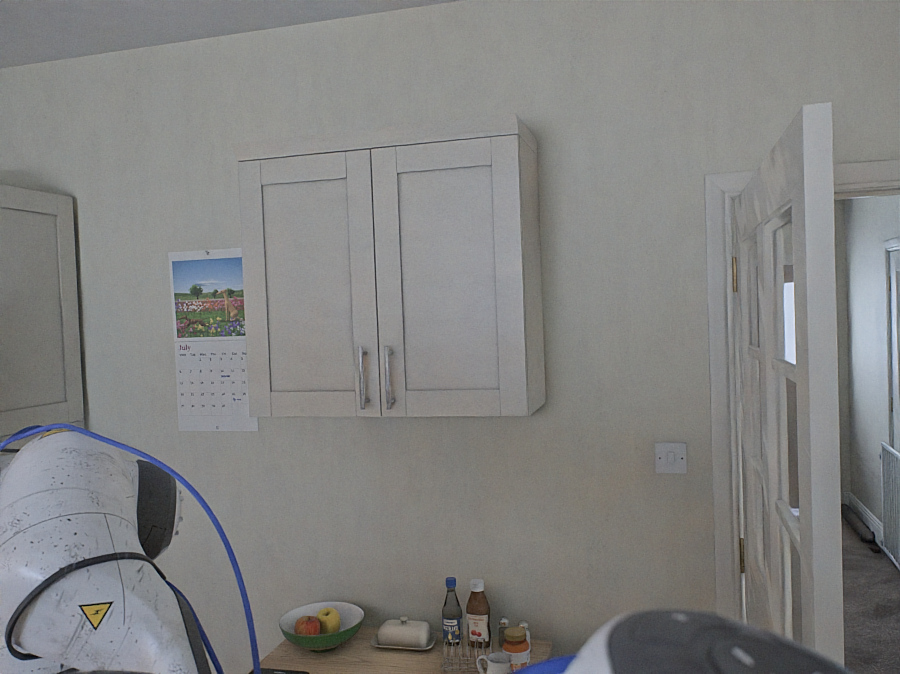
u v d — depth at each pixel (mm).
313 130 2407
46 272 2505
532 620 2284
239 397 2509
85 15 2273
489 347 1974
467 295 1984
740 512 2118
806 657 158
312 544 2464
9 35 2406
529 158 2084
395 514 2385
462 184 1976
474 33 2261
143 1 2189
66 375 2566
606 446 2207
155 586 570
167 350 2577
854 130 2007
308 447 2455
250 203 2128
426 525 2360
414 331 2026
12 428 2348
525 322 1959
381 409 2060
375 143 2022
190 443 2568
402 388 2032
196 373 2548
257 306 2135
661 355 2157
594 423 2213
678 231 2132
